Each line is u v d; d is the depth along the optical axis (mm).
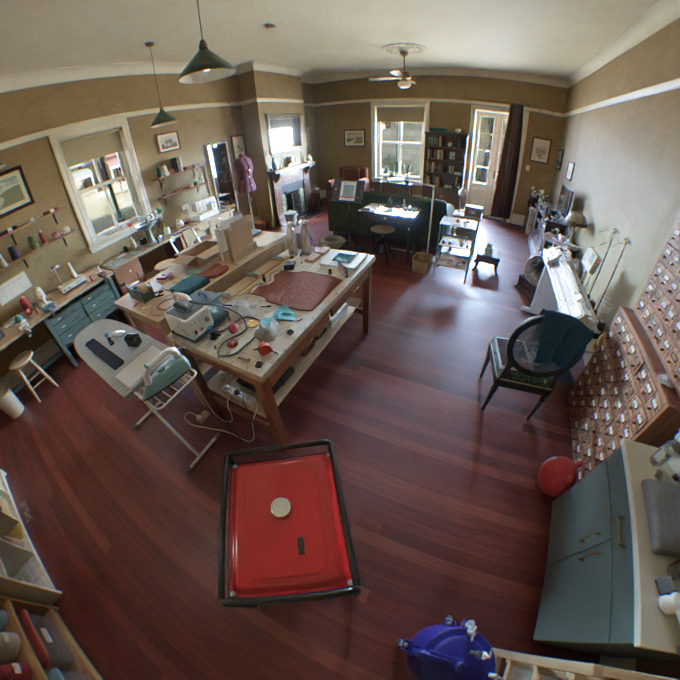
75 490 1574
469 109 4594
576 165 3181
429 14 1964
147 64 2480
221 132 4105
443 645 733
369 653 953
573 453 1630
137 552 1310
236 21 1967
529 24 1738
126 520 1460
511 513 1421
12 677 414
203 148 3939
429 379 2321
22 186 1933
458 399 2139
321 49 3278
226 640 994
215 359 1481
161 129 3184
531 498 1467
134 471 1745
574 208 3242
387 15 2076
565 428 1807
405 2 1751
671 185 1142
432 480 1664
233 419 2114
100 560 1230
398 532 1437
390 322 2943
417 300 3239
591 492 1003
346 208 4419
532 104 3933
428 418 2031
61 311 2390
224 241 2105
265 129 4475
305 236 2284
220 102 3817
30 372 2529
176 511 1544
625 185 1793
